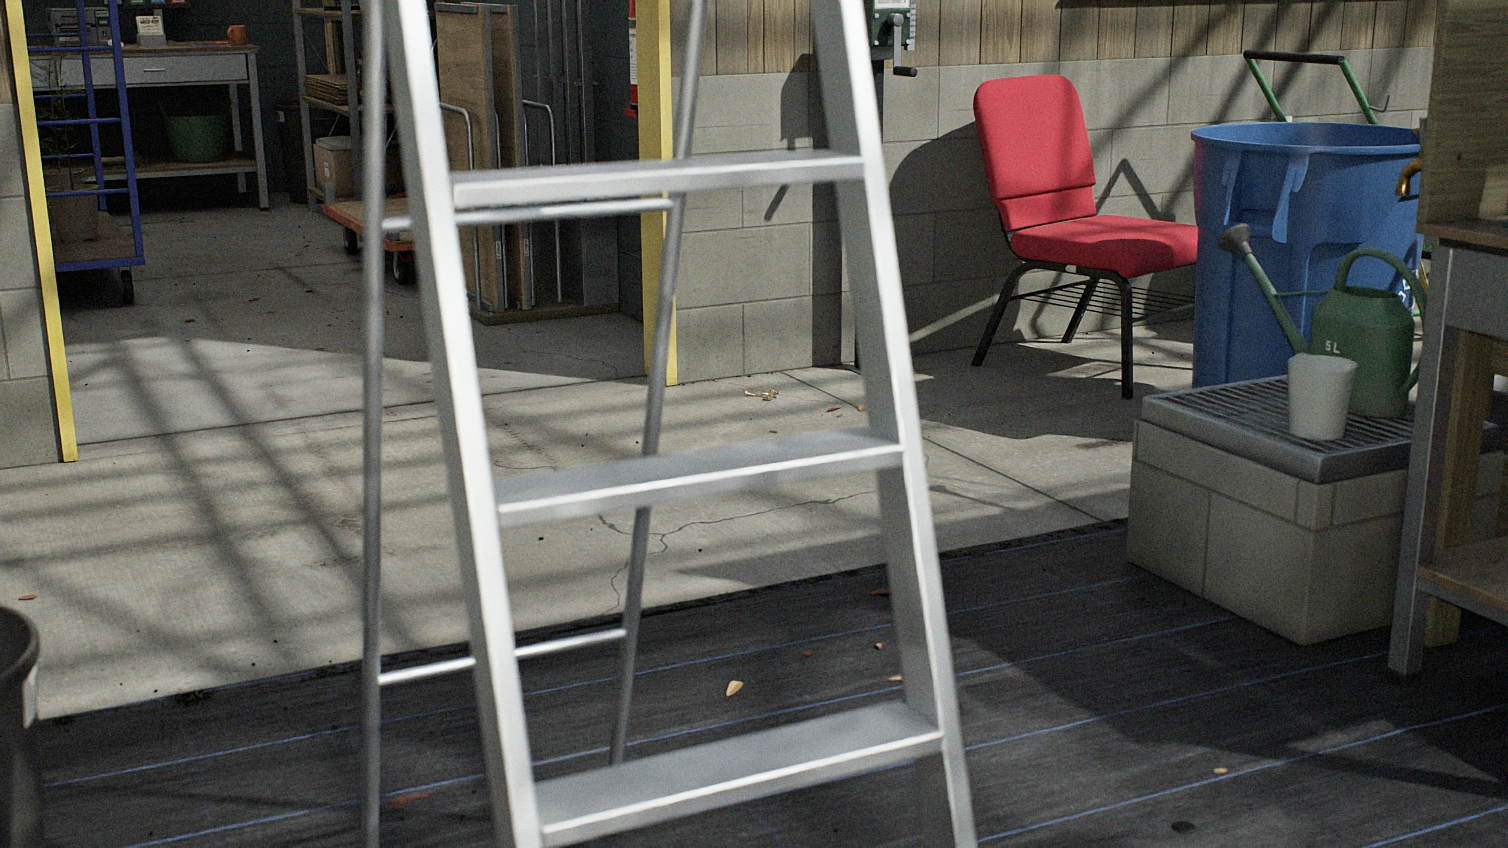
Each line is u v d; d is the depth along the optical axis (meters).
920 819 2.432
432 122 1.380
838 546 3.565
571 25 5.837
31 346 4.105
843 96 1.572
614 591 3.320
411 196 1.417
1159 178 5.550
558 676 2.925
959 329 5.337
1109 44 5.327
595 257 5.854
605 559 3.497
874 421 1.599
